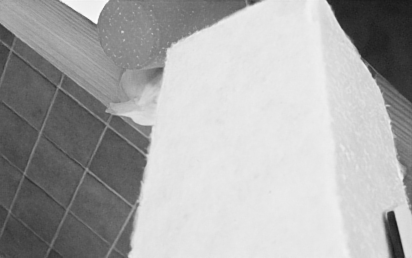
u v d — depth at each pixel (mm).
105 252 1799
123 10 442
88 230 1797
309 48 167
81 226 1804
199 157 161
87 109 1644
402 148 504
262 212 135
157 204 158
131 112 539
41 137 1747
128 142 1623
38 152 1773
